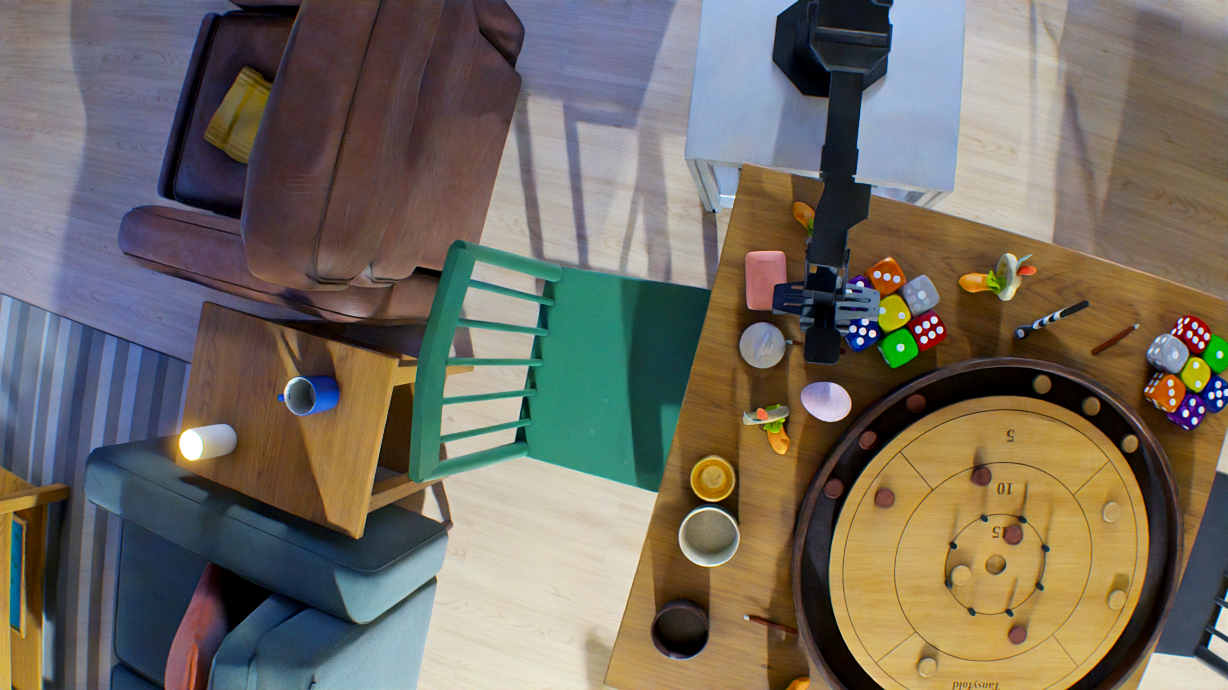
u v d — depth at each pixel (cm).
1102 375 107.7
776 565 120.0
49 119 243.2
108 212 236.3
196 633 141.4
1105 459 105.6
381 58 109.6
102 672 245.1
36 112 245.0
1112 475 105.4
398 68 112.9
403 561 167.2
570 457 156.2
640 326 152.3
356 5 105.4
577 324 155.0
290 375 158.1
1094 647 106.3
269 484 160.3
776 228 118.4
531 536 206.4
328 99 106.7
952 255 112.6
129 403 235.5
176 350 230.6
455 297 119.5
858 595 114.8
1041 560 108.2
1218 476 127.3
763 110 129.7
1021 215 176.2
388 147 118.6
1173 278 167.4
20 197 247.3
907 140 124.5
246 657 135.1
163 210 164.8
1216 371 99.1
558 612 205.5
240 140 167.7
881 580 114.0
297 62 106.2
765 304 116.7
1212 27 160.7
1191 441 104.3
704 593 122.7
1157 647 130.6
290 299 154.9
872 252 115.3
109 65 235.8
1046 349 109.7
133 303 234.4
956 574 110.5
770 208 118.5
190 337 229.1
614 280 153.1
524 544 206.9
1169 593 101.8
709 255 193.8
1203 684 166.5
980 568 110.5
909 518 112.8
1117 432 106.6
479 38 163.4
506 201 204.8
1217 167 163.0
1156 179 167.4
